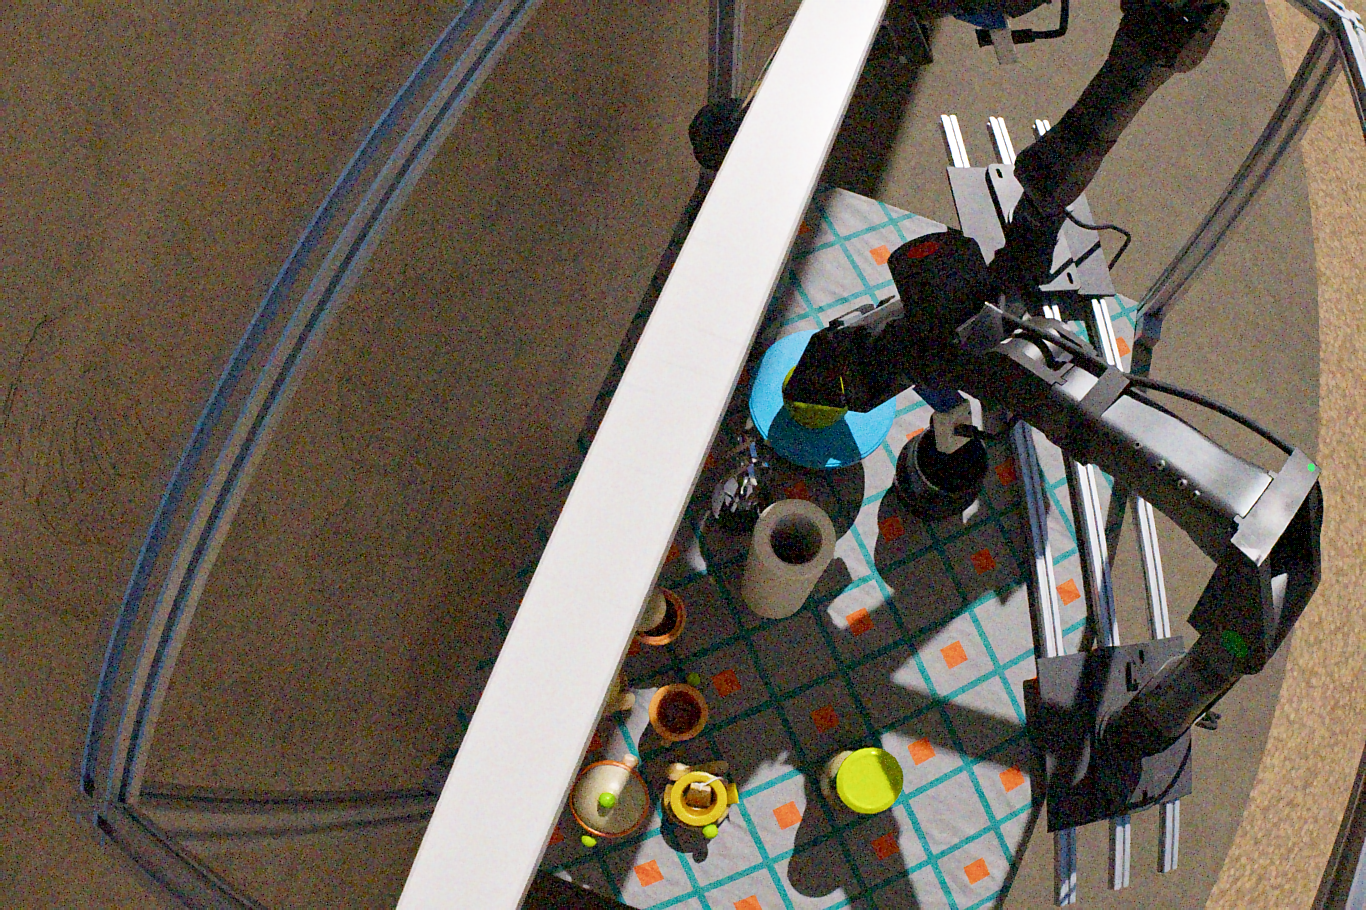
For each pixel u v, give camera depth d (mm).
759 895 801
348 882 971
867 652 886
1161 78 732
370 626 841
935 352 692
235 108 408
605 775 773
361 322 639
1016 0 553
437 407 832
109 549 420
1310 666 1569
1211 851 1417
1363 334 1869
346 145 371
